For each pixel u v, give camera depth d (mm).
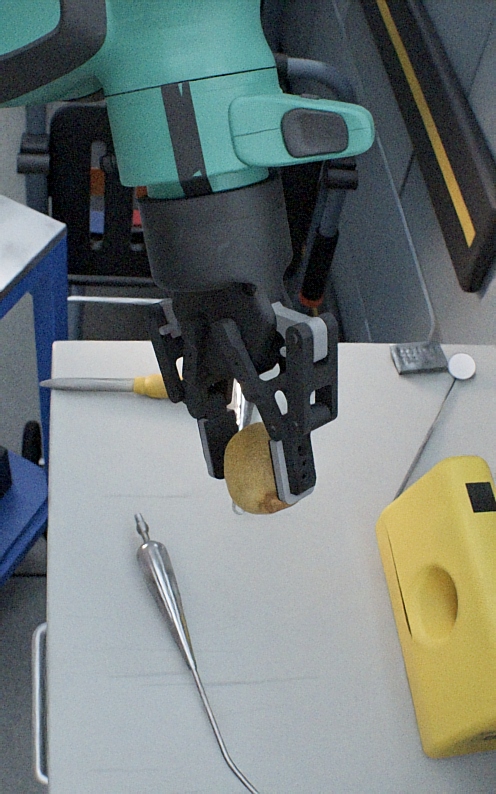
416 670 675
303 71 1049
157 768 640
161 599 700
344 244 1586
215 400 549
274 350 494
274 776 647
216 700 677
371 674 703
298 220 1254
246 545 758
